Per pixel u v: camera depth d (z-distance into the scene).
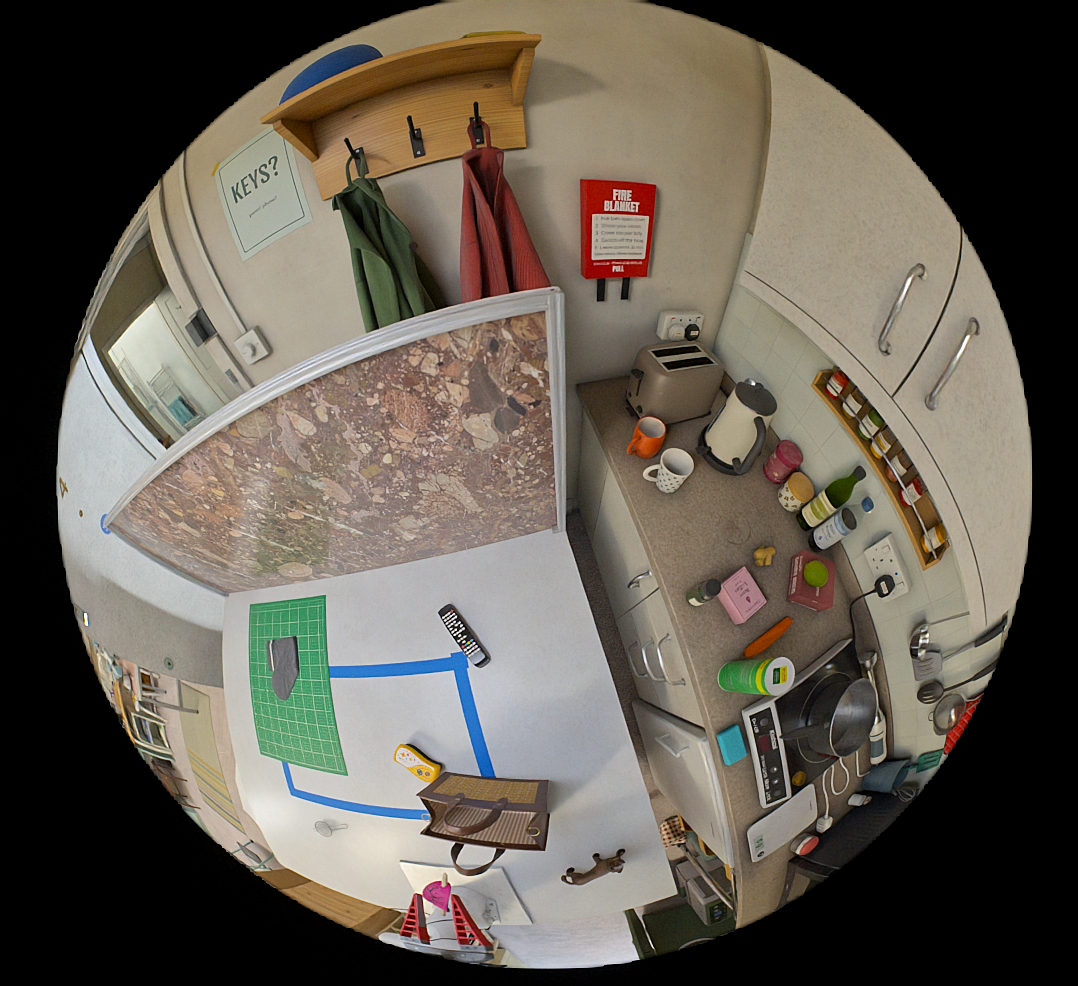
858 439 0.413
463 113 0.262
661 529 0.673
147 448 0.511
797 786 0.247
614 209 0.482
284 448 0.384
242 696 0.545
